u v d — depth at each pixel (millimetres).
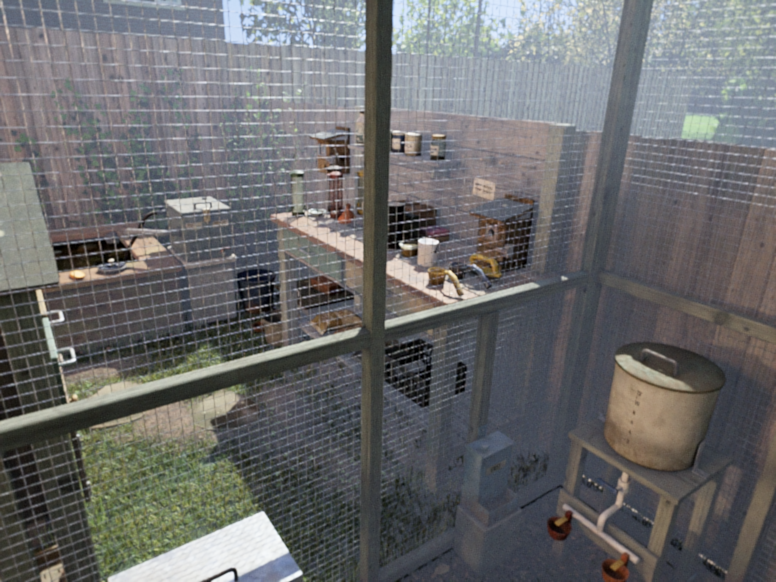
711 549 1897
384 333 1405
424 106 5928
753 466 1723
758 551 1764
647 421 1507
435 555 1872
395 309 2145
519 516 1832
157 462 2330
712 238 1698
